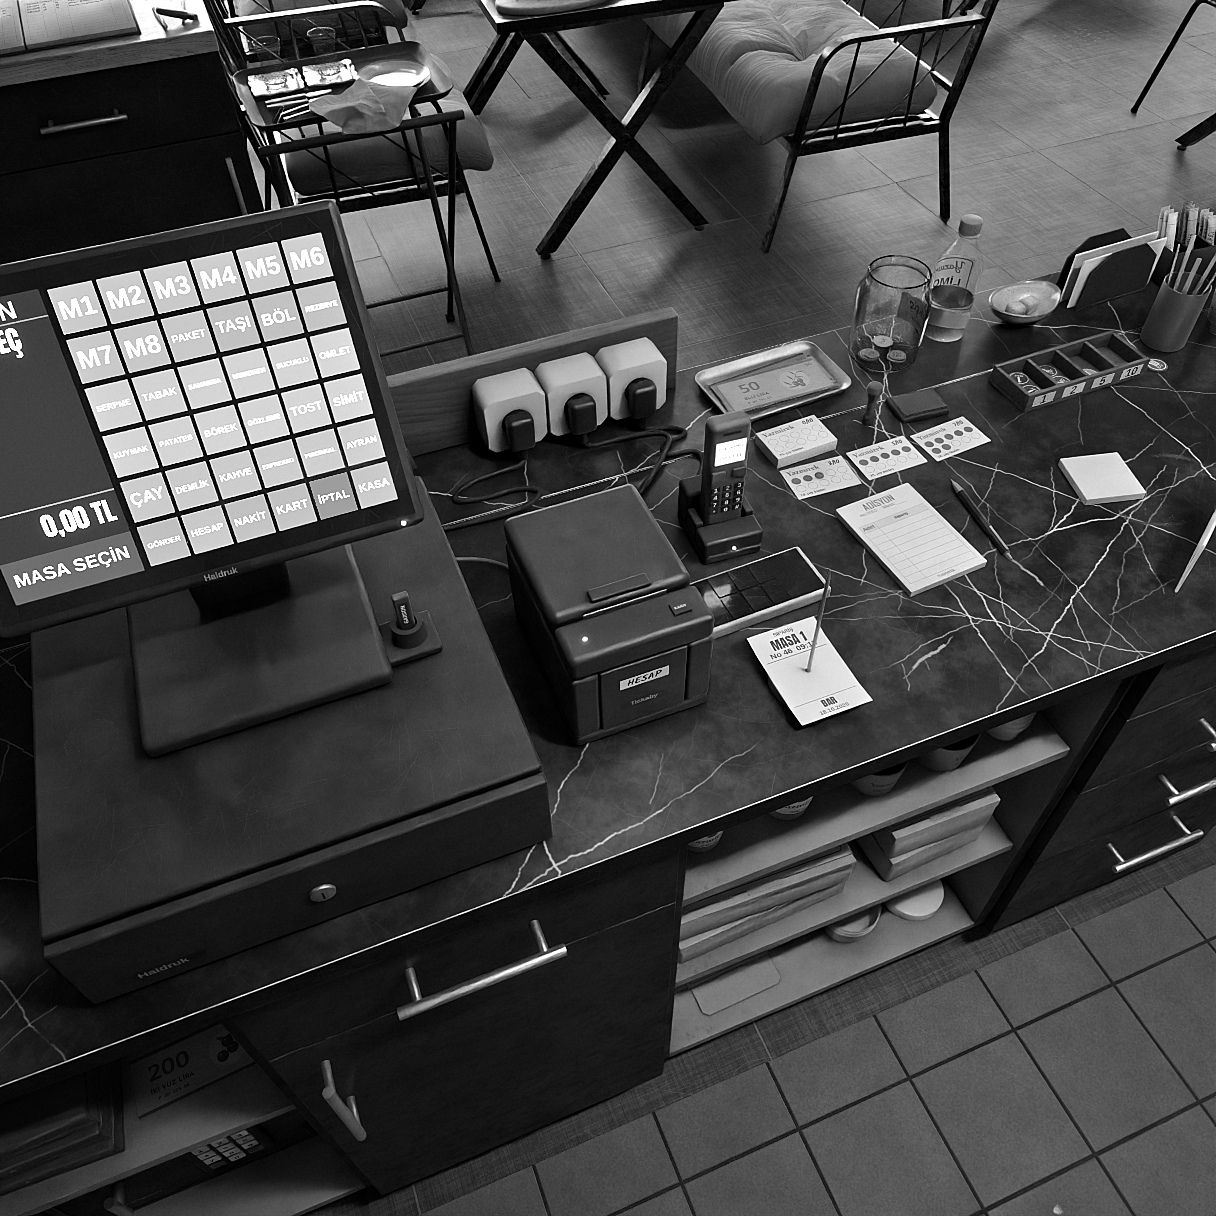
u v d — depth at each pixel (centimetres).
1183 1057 168.1
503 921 99.0
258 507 83.5
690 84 421.3
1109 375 135.4
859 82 309.1
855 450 129.7
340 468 84.7
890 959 168.0
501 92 419.9
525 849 94.2
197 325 78.8
